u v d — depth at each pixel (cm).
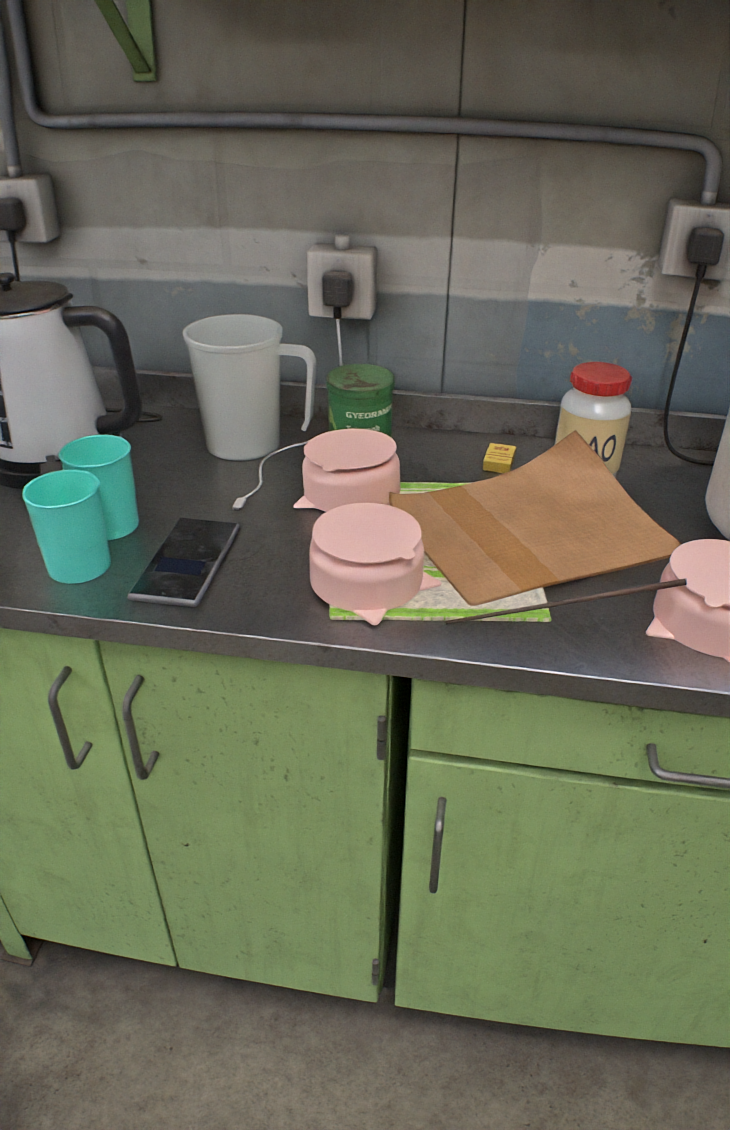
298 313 112.6
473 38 90.1
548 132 93.0
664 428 106.2
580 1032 124.8
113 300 115.9
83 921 121.4
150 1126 112.3
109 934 122.3
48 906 120.7
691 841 88.8
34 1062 119.0
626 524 95.4
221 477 104.5
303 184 102.7
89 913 119.6
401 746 109.2
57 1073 117.9
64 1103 114.3
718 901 94.2
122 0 92.9
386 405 105.3
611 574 88.1
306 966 117.7
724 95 88.9
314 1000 129.1
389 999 129.4
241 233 107.6
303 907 108.7
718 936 98.2
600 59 89.2
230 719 89.7
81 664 88.6
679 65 88.0
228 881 108.1
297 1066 120.5
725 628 75.5
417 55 92.2
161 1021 125.6
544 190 98.5
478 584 85.0
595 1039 123.8
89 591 84.7
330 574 80.2
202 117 98.0
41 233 107.1
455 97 94.2
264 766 93.4
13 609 82.4
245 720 89.4
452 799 91.3
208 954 120.5
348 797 94.1
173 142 102.2
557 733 82.8
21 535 93.1
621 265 102.1
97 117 99.8
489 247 103.5
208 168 103.4
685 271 96.9
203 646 80.9
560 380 111.9
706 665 76.4
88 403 101.8
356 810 95.2
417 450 111.2
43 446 99.6
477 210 101.2
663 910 96.7
